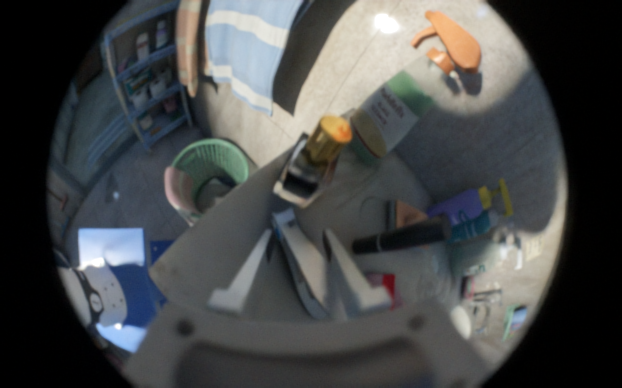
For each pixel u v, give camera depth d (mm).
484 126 133
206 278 111
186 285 101
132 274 175
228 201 145
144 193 714
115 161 637
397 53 166
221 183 893
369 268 169
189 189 732
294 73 310
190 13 156
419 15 90
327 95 306
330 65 252
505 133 103
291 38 244
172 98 787
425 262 206
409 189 251
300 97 350
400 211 195
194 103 802
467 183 209
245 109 515
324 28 196
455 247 262
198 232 123
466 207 167
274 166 176
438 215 85
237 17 173
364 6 127
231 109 572
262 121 502
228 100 543
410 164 285
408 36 132
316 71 278
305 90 328
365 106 187
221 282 115
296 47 257
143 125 682
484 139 144
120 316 93
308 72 290
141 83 446
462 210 173
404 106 143
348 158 221
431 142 227
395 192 233
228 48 253
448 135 195
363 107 191
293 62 289
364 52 198
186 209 516
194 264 111
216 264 120
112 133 647
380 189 222
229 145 697
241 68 264
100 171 529
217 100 597
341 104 301
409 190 250
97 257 121
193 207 726
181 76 414
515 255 133
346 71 244
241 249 133
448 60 78
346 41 198
